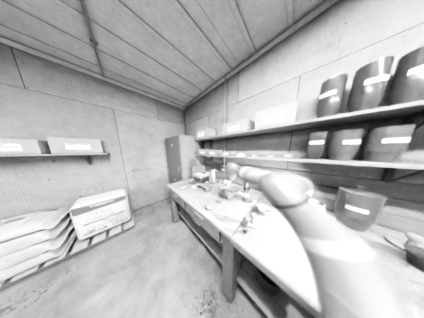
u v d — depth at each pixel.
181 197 0.965
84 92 1.153
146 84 1.405
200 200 0.897
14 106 0.882
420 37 0.455
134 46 0.894
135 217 1.503
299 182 0.294
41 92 0.965
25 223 0.800
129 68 1.131
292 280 0.343
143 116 1.612
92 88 1.193
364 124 0.589
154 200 1.905
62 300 0.669
